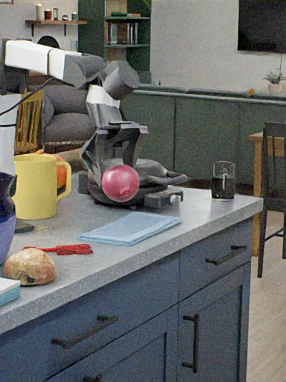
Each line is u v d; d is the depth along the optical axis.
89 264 1.900
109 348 1.974
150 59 11.092
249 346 3.949
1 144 2.041
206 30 10.699
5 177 1.867
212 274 2.423
